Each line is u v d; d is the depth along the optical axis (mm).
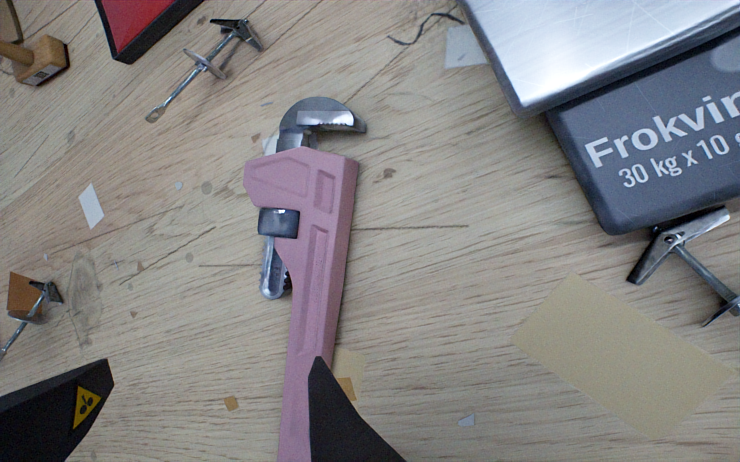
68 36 394
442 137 225
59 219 397
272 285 251
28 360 425
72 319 386
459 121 221
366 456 70
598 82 151
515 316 207
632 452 183
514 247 208
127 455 349
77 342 382
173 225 320
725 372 168
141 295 337
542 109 163
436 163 226
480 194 216
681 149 148
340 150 253
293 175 241
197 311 307
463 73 220
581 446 193
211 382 301
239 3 292
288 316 270
